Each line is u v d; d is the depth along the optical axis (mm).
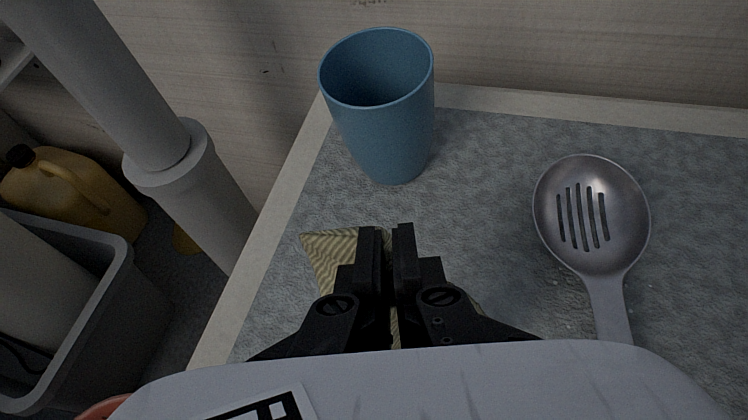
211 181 669
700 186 387
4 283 783
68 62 481
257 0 644
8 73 848
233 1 658
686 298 343
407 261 134
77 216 1081
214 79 814
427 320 111
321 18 636
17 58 868
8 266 782
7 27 873
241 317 397
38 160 1064
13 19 441
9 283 790
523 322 354
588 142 428
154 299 1032
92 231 949
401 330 131
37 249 844
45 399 790
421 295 121
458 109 475
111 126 556
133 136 571
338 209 437
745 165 390
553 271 370
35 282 830
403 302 129
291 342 118
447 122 469
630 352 83
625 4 499
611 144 423
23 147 1044
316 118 505
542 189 383
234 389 84
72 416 1024
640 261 363
